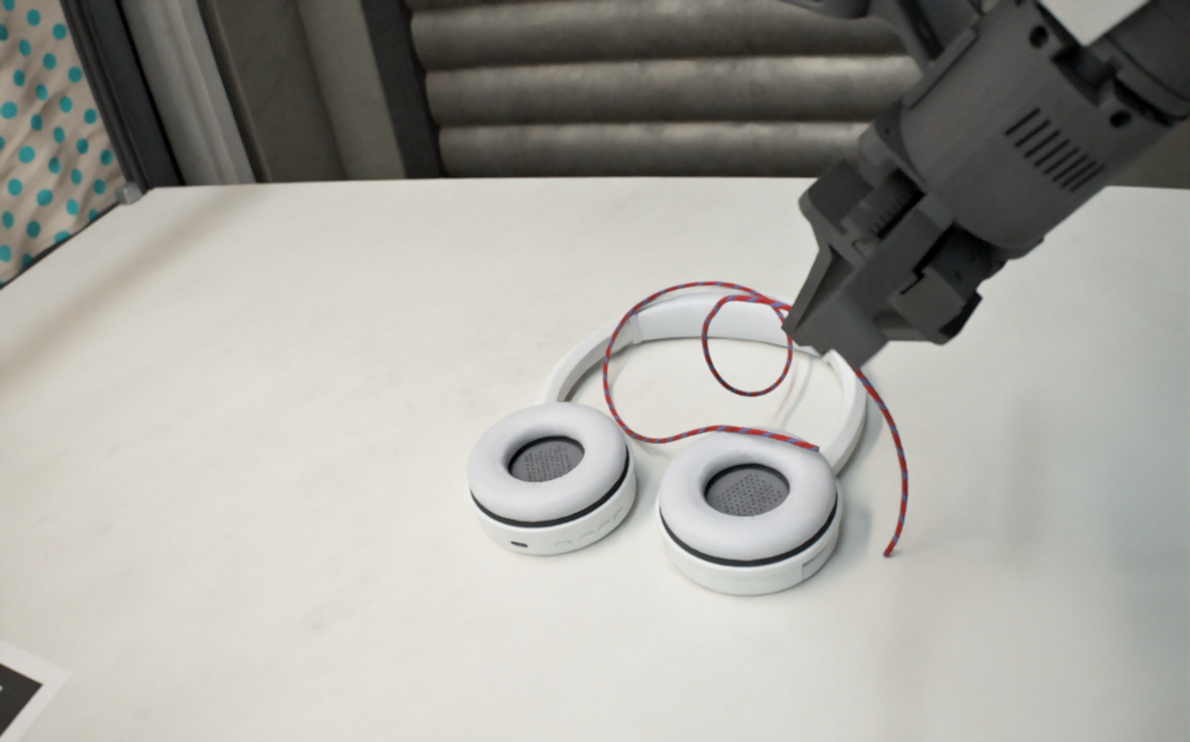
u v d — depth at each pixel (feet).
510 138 3.894
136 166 2.821
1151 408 1.342
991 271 0.937
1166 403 1.345
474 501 1.311
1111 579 1.089
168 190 2.870
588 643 1.144
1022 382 1.447
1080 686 0.971
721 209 2.127
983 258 0.841
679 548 1.180
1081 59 0.684
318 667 1.161
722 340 1.675
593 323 1.787
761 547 1.120
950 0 0.776
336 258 2.210
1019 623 1.063
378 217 2.383
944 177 0.782
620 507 1.299
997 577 1.129
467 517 1.374
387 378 1.727
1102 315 1.566
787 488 1.234
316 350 1.853
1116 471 1.245
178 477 1.552
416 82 3.803
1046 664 1.006
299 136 3.865
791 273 1.840
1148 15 0.605
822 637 1.098
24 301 2.320
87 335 2.078
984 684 1.000
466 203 2.371
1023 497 1.237
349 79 3.895
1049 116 0.694
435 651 1.163
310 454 1.559
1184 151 2.931
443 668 1.138
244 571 1.332
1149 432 1.299
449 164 4.061
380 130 4.001
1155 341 1.479
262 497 1.476
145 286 2.259
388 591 1.264
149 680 1.165
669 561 1.244
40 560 1.403
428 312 1.917
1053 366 1.468
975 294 0.883
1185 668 0.957
